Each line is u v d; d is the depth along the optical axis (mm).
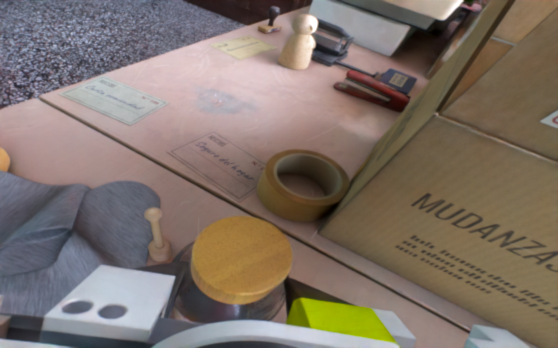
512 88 161
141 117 449
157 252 286
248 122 490
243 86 564
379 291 327
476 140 194
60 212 288
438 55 889
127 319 72
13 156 360
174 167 395
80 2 2287
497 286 279
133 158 392
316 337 65
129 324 70
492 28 157
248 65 625
